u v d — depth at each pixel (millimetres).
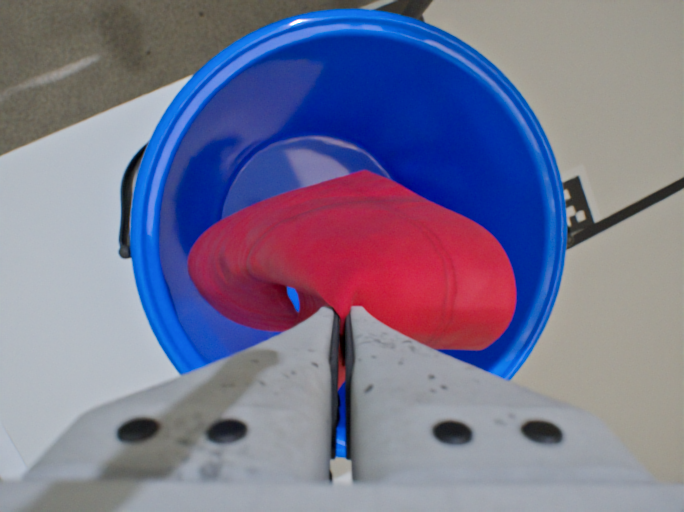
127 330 530
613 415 645
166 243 298
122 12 1245
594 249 624
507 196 360
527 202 338
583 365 632
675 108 634
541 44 595
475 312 150
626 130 622
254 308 251
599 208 622
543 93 599
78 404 525
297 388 67
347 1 1344
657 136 631
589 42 606
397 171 543
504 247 370
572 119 608
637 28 617
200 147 329
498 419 57
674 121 634
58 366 520
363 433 59
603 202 623
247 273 204
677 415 664
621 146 622
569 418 57
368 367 78
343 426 318
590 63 608
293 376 72
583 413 59
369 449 55
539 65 596
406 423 57
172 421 56
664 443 663
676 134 636
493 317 154
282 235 177
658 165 634
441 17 570
